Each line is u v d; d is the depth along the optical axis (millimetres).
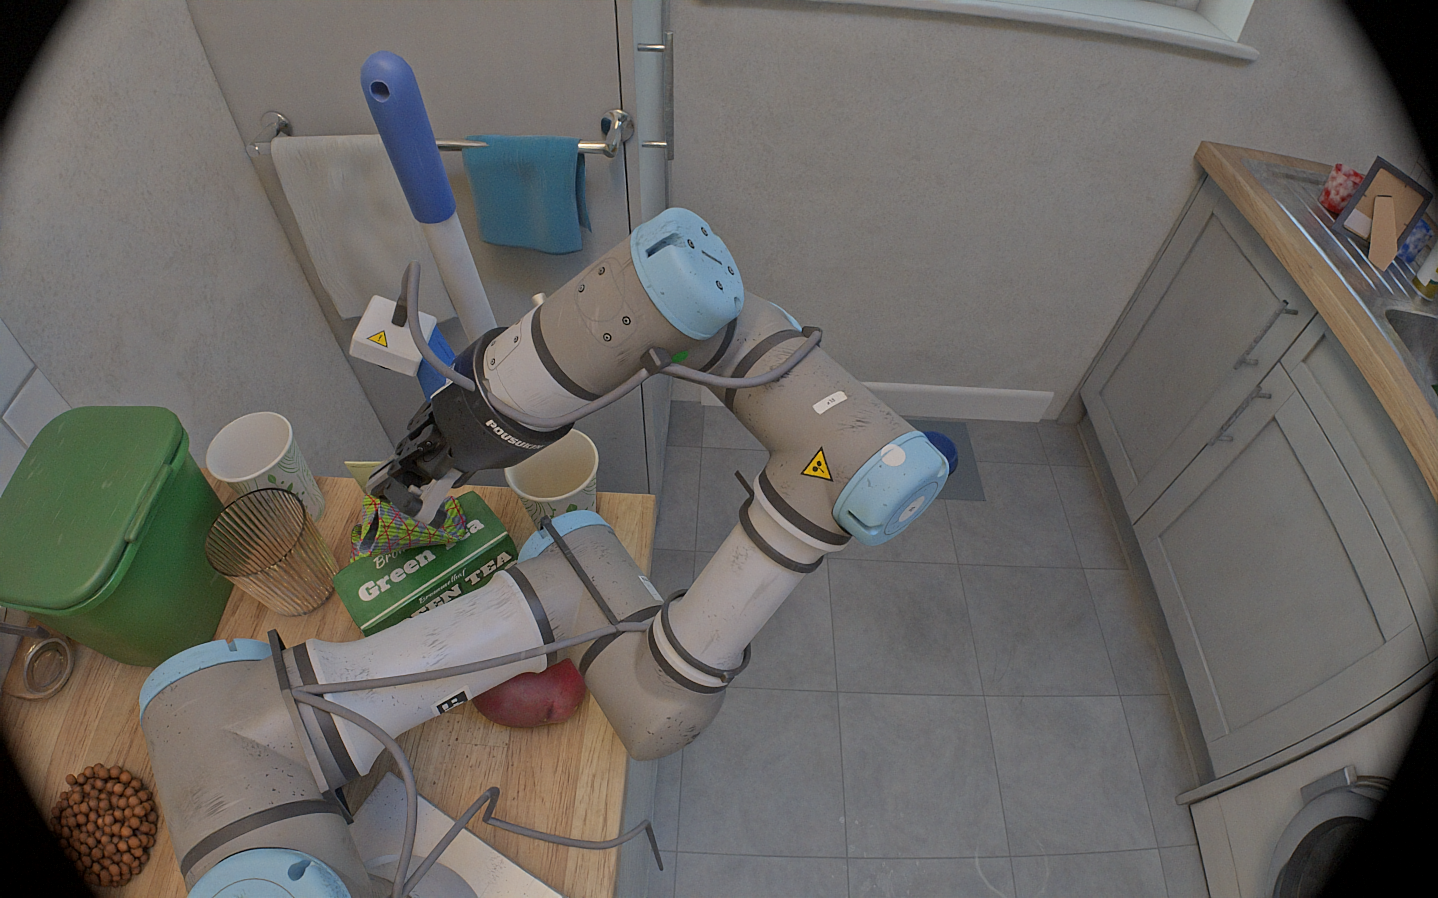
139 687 528
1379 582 868
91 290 633
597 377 339
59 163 566
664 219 304
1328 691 943
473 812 376
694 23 1183
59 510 446
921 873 1219
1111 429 1675
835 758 1359
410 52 765
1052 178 1379
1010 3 1117
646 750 403
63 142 565
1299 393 1068
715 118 1324
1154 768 1337
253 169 887
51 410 585
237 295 880
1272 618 1102
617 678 414
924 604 1587
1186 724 1375
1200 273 1353
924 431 1871
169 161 726
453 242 406
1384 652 838
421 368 359
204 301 815
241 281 886
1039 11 1097
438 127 841
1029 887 1197
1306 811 911
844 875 1217
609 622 431
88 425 499
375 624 503
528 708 485
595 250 984
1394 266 1038
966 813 1289
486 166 803
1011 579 1633
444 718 532
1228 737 1166
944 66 1216
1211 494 1298
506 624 422
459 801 492
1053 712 1422
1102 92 1225
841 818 1284
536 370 343
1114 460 1654
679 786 1318
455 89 801
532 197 835
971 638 1533
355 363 1194
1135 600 1598
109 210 645
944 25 1158
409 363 350
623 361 330
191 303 791
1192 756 1339
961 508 1766
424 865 340
